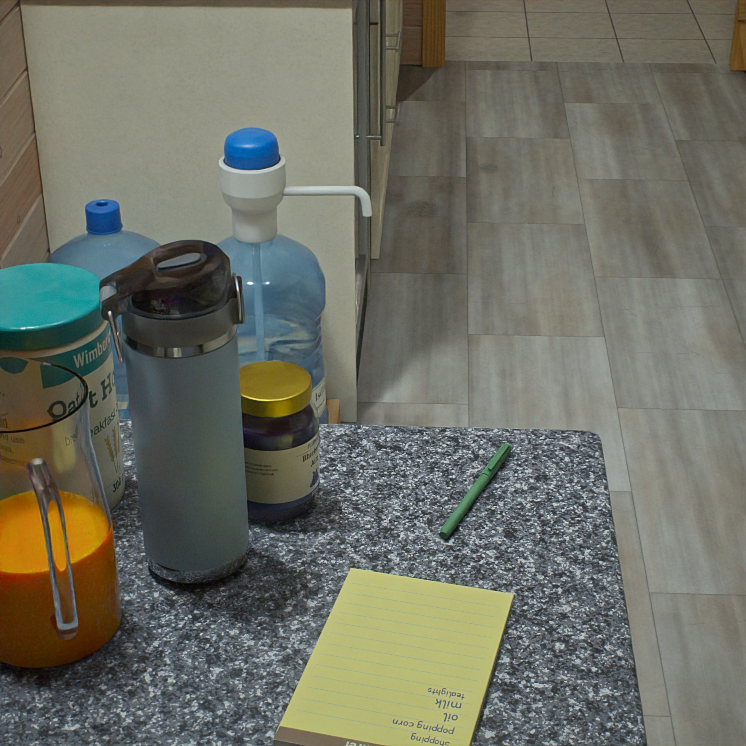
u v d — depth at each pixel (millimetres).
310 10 2649
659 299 3534
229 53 2696
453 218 3940
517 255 3744
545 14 5508
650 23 5407
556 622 1098
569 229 3877
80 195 2849
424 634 1075
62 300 1142
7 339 1109
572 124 4532
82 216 2871
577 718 1011
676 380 3208
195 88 2732
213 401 1058
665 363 3271
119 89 2740
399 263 3708
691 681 2388
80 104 2759
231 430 1083
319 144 2773
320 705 1012
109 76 2729
